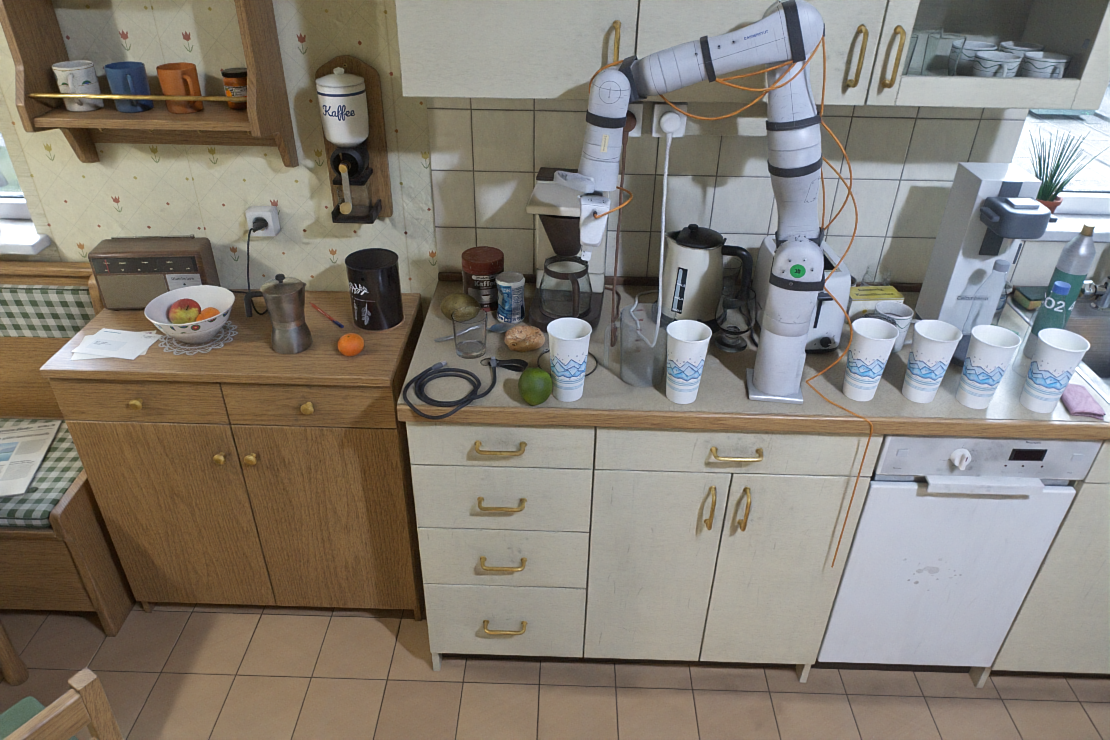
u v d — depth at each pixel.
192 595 2.177
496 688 2.058
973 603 1.876
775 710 2.014
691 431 1.625
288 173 1.954
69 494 1.975
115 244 1.948
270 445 1.884
